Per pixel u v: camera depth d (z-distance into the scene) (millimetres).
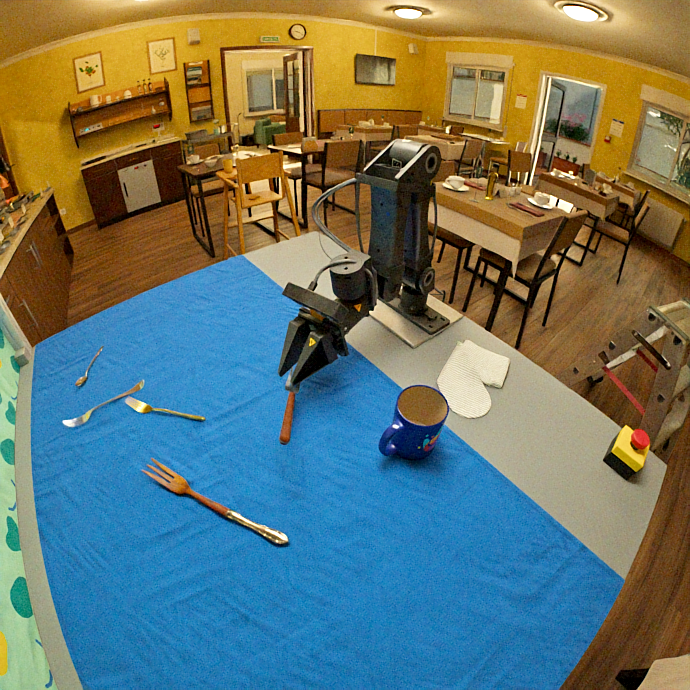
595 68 2979
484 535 428
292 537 434
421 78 5474
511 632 316
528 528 428
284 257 1045
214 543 419
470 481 497
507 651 296
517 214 1524
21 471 454
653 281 2749
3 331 616
